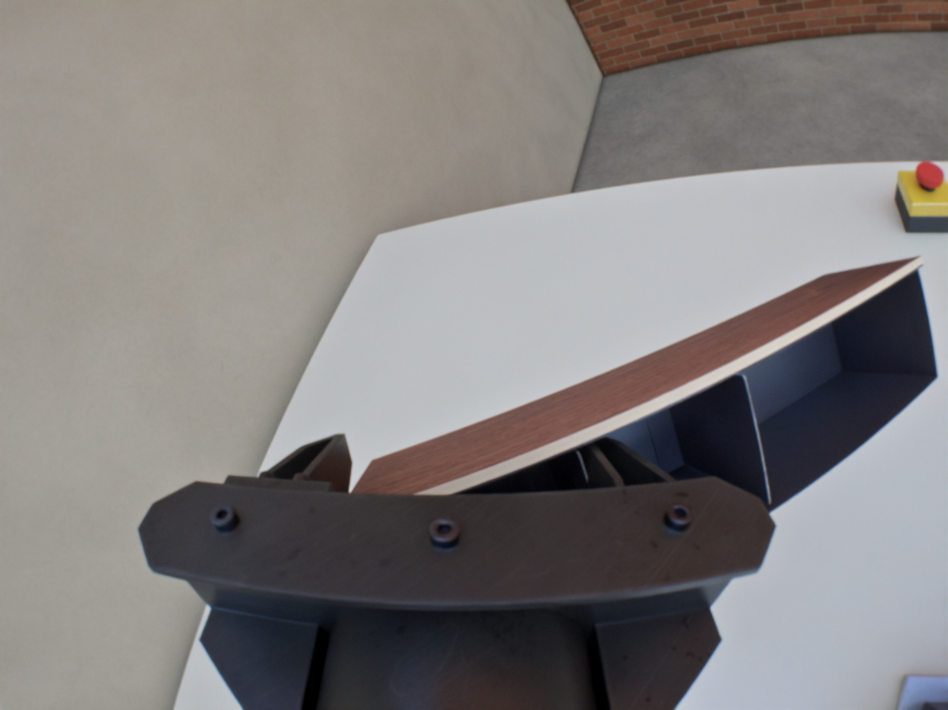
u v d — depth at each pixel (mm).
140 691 595
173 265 761
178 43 693
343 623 70
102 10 532
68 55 504
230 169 848
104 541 614
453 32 1455
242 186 876
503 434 150
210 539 58
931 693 155
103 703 516
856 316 181
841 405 167
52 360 562
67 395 585
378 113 1190
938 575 213
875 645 220
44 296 547
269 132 917
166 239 744
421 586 54
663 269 575
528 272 723
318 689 68
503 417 178
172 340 765
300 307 1019
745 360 124
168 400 756
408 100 1286
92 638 545
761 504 63
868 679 206
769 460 159
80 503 586
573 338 601
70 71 517
